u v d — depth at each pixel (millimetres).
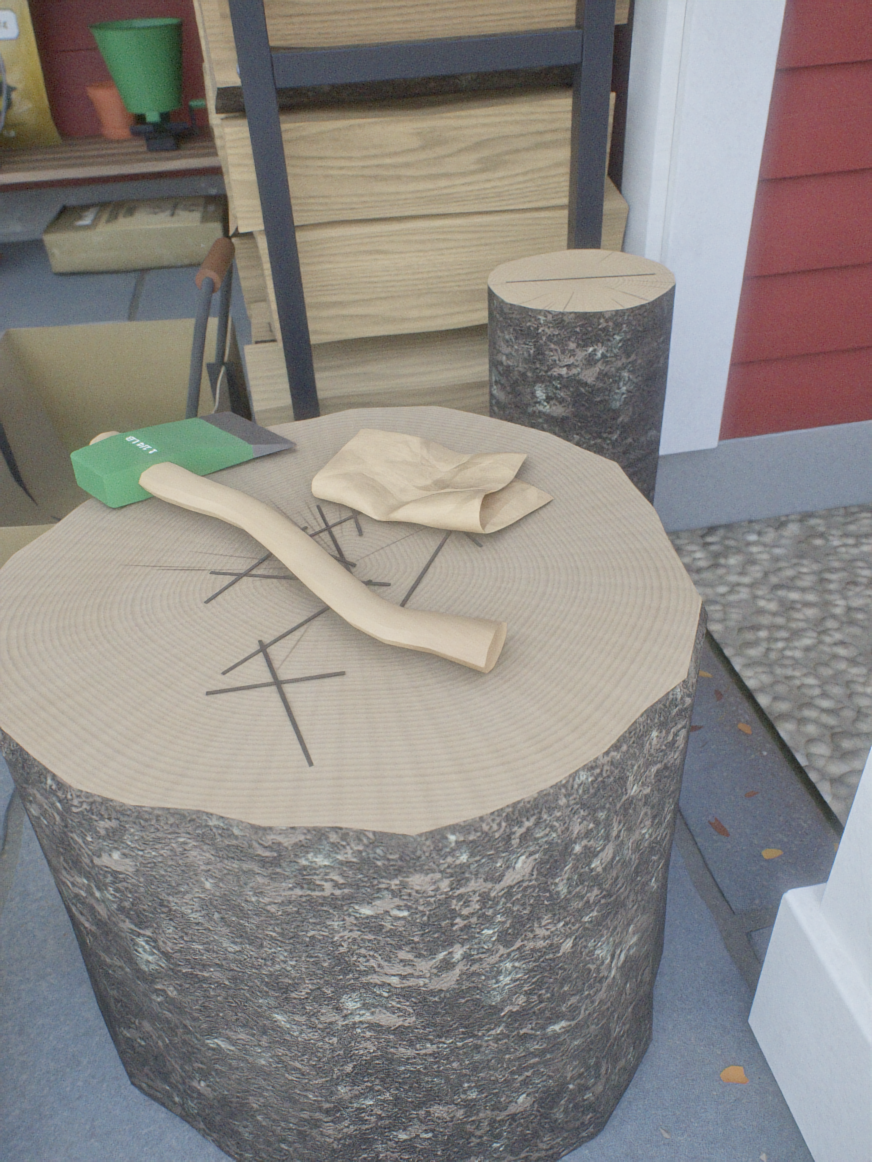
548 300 798
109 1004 622
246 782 421
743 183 959
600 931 496
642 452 881
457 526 568
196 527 605
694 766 887
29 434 1281
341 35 895
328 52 833
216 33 910
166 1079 612
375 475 622
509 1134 569
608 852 462
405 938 433
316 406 1026
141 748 443
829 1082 568
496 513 586
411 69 853
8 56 2147
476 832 400
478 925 439
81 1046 697
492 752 429
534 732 438
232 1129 578
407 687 470
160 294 2103
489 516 583
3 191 2456
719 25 870
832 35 913
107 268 2221
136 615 531
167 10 2300
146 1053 610
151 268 2235
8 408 1226
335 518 608
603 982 526
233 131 903
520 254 1028
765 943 735
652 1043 676
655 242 996
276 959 452
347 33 895
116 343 1271
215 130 998
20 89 2184
